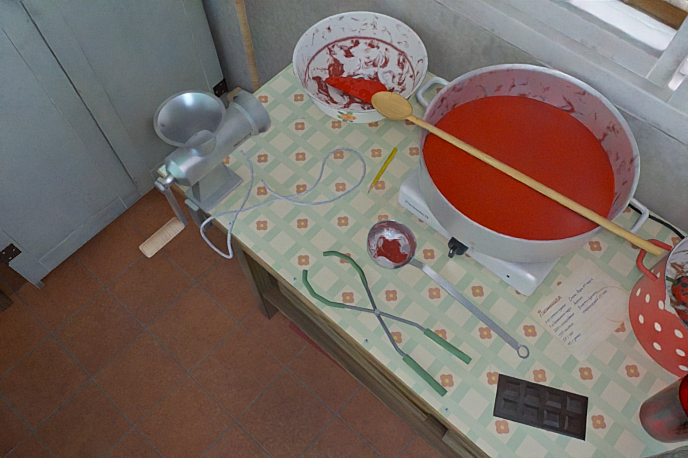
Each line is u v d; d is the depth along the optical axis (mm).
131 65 1515
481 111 956
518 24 930
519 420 823
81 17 1317
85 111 1481
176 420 1602
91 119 1512
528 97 967
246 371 1664
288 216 990
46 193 1557
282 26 1442
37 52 1278
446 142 927
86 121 1503
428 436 1386
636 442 810
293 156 1049
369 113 983
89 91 1452
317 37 1081
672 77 836
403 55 1094
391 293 921
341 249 959
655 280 811
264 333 1717
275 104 1107
